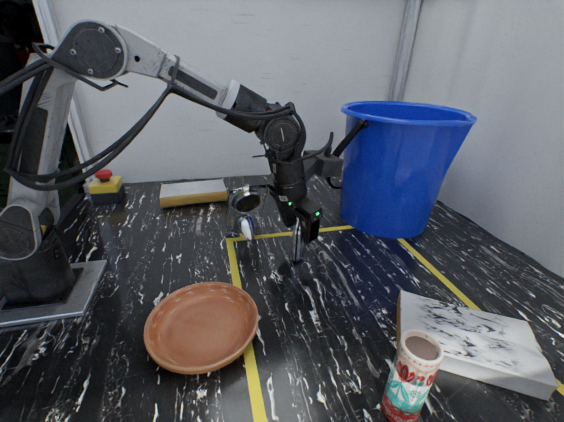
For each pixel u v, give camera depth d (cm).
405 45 90.5
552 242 58.2
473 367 38.1
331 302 50.1
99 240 65.1
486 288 54.0
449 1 77.1
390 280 55.4
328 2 83.8
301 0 82.2
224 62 84.7
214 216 75.8
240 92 42.0
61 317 45.7
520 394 37.0
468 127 56.6
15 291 46.1
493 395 36.8
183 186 84.9
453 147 59.0
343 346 42.6
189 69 39.2
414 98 93.6
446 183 83.7
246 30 82.4
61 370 38.5
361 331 45.0
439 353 29.4
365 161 63.0
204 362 39.1
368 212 67.3
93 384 37.0
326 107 97.3
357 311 48.5
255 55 85.6
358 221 70.2
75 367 38.9
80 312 46.1
